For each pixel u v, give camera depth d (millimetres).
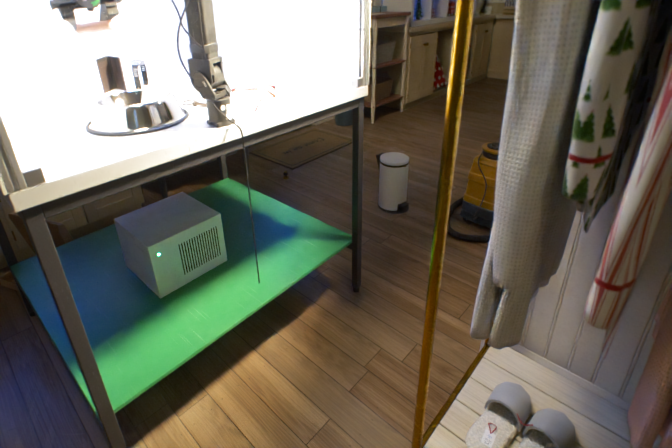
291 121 1150
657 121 443
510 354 1203
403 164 2202
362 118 1409
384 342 1468
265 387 1314
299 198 2500
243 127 1013
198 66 927
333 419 1211
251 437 1168
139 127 955
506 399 994
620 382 1067
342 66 1419
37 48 1449
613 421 1012
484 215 2058
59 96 1332
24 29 1407
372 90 3715
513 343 749
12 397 1306
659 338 582
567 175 538
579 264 1046
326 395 1283
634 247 516
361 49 1305
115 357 1128
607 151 512
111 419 953
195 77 930
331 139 3443
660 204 494
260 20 1636
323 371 1364
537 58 517
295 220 1774
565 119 555
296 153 3170
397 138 3444
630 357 1030
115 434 973
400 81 4148
